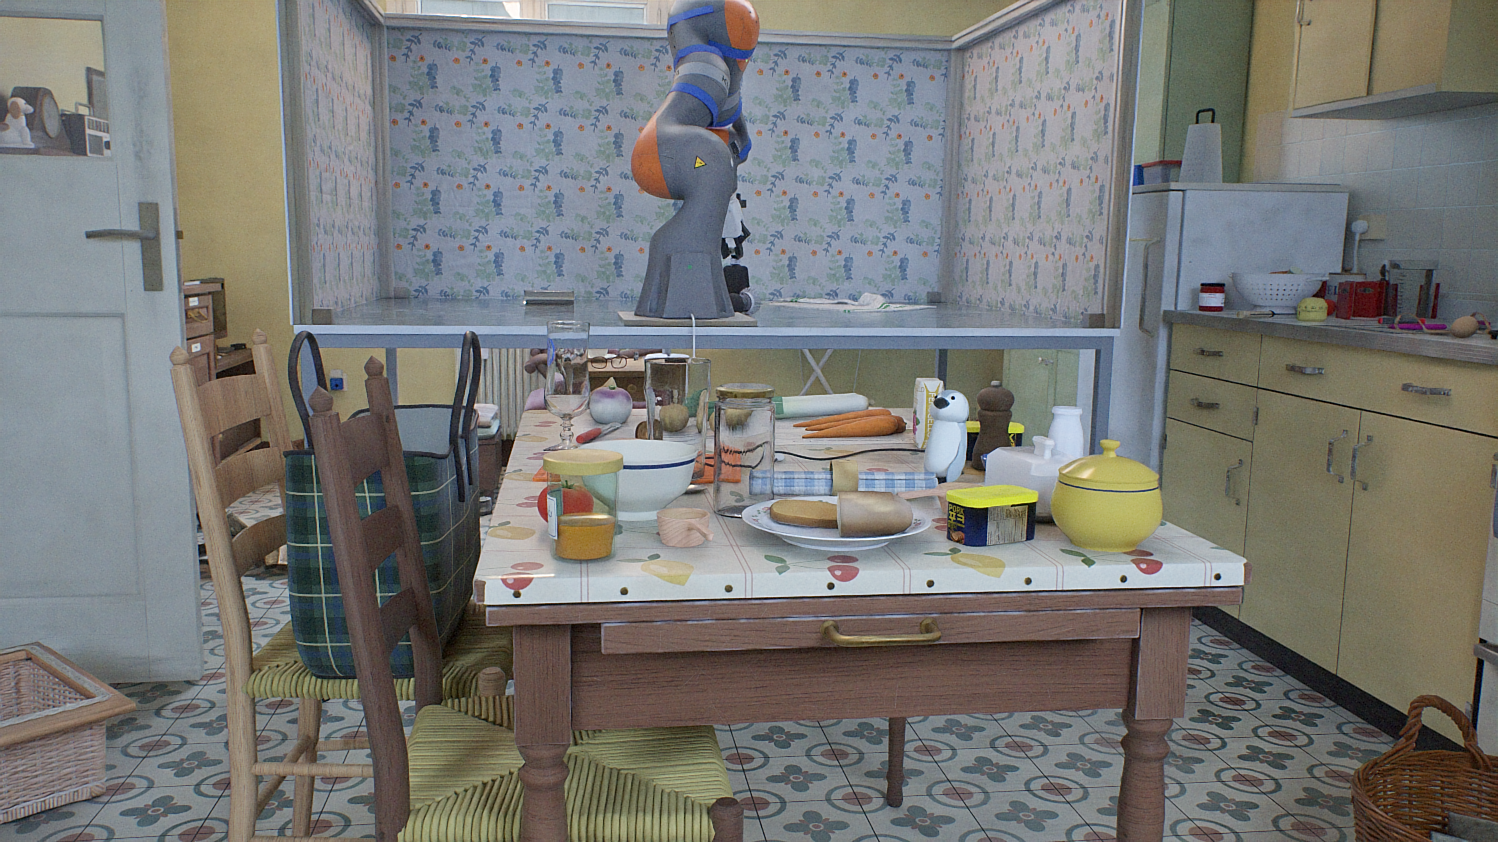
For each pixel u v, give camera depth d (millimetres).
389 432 1496
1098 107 2966
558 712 1144
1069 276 3140
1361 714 2720
